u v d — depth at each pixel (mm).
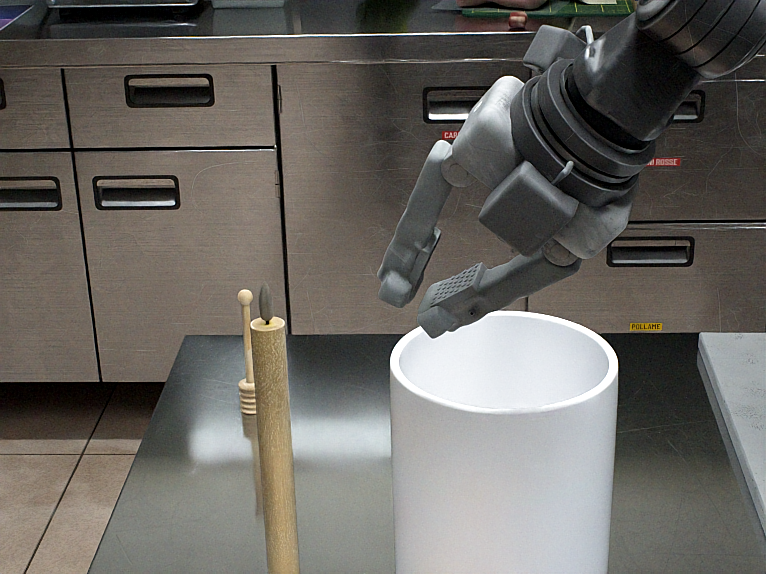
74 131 2543
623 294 2633
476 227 2589
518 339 871
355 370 1187
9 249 2647
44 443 2841
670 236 2579
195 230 2615
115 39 2448
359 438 1076
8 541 2505
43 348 2733
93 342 2723
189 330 2703
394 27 2473
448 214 2580
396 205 2577
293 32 2455
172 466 1043
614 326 2662
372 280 2643
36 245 2641
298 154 2544
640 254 2614
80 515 2580
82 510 2596
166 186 2612
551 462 760
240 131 2530
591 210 616
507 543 778
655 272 2611
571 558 795
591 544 804
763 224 2562
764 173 2521
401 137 2522
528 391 884
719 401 1105
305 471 1031
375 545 937
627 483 1004
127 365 2741
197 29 2499
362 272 2637
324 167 2552
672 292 2627
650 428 1079
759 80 2451
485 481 763
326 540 944
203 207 2595
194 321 2695
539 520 774
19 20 2615
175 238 2623
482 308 691
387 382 1164
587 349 840
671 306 2639
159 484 1019
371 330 2687
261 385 788
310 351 1225
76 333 2716
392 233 2601
